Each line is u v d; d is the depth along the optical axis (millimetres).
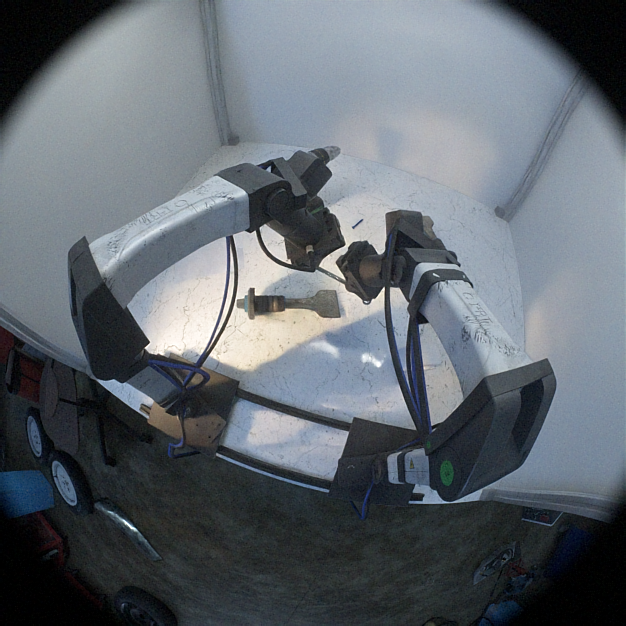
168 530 895
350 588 762
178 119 617
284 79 632
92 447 1043
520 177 634
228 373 598
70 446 587
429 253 308
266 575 819
